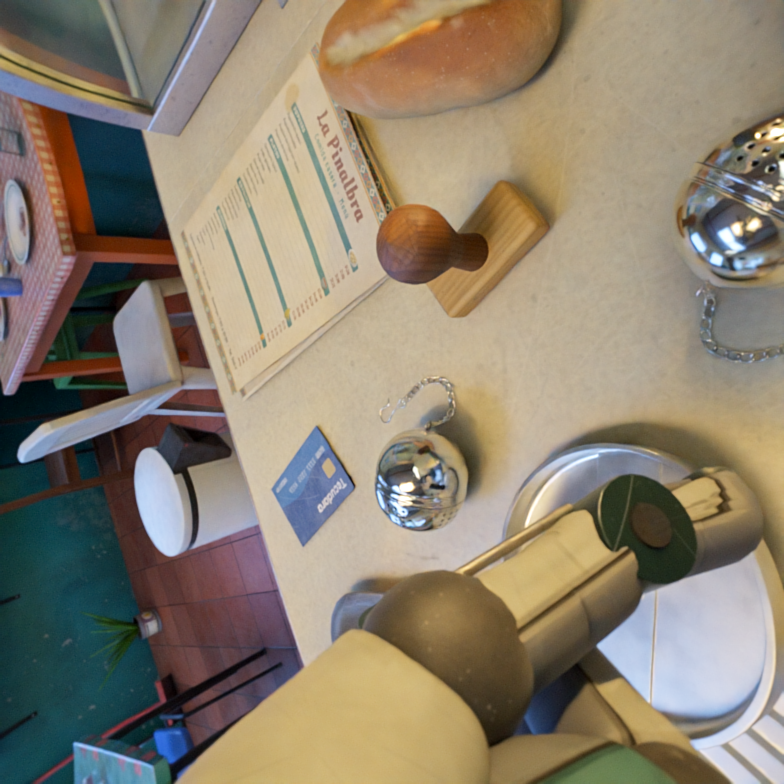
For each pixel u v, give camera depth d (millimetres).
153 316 1633
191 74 379
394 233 194
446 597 60
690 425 203
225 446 1430
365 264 297
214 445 1419
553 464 230
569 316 230
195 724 3017
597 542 71
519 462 257
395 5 211
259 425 412
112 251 1347
